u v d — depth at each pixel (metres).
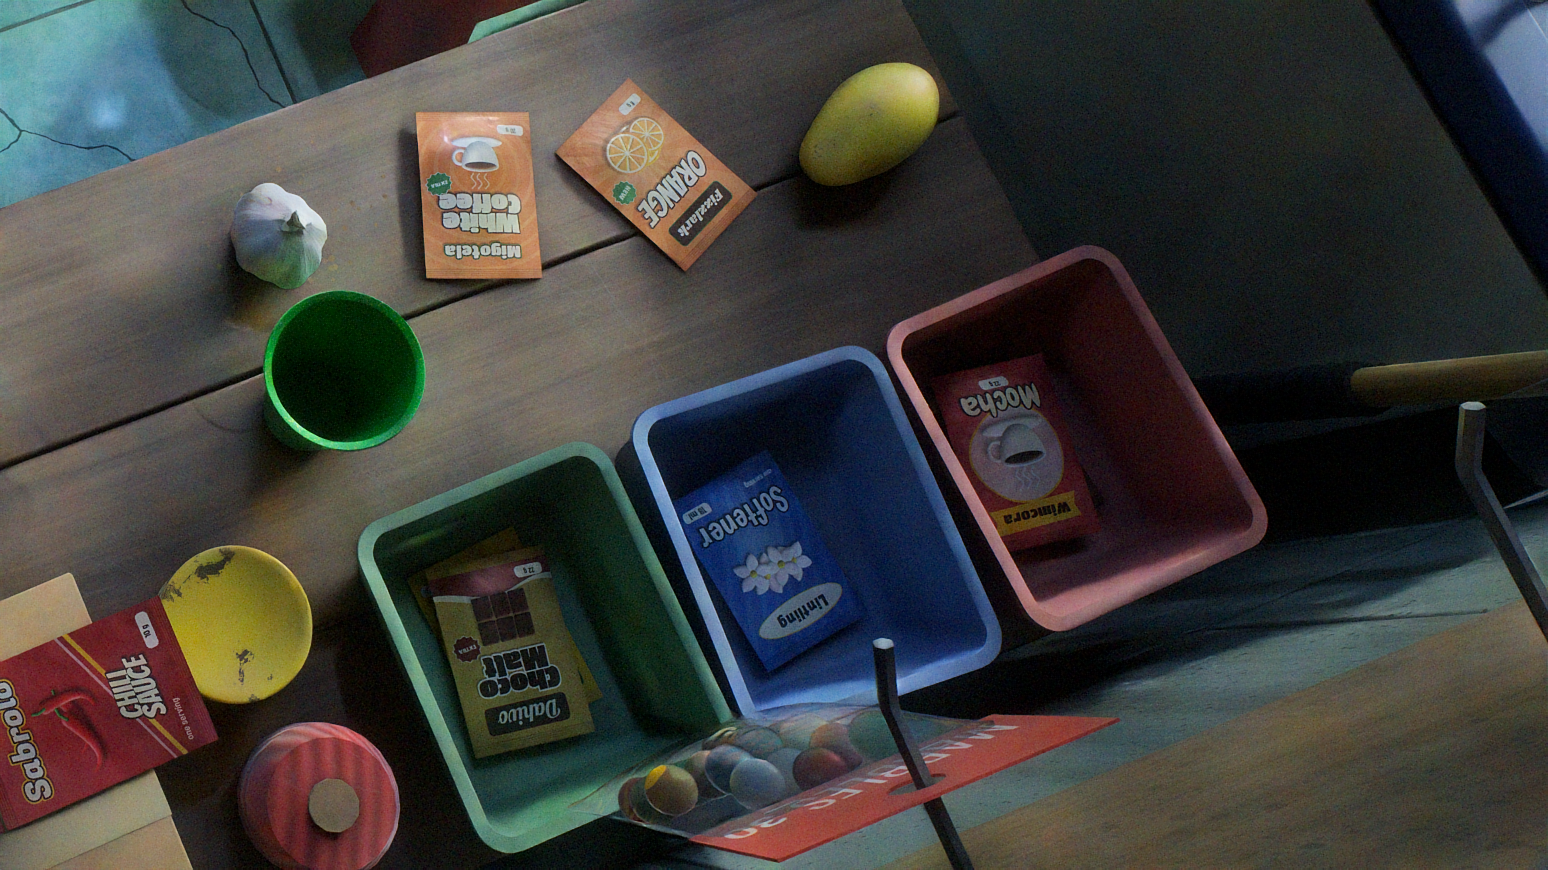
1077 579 0.809
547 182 0.883
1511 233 0.791
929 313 0.800
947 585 0.780
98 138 1.674
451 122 0.885
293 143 0.886
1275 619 0.805
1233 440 1.011
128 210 0.876
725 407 0.813
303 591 0.765
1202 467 0.795
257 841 0.748
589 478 0.791
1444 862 0.382
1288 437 0.980
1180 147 0.963
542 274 0.870
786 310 0.867
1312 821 0.439
